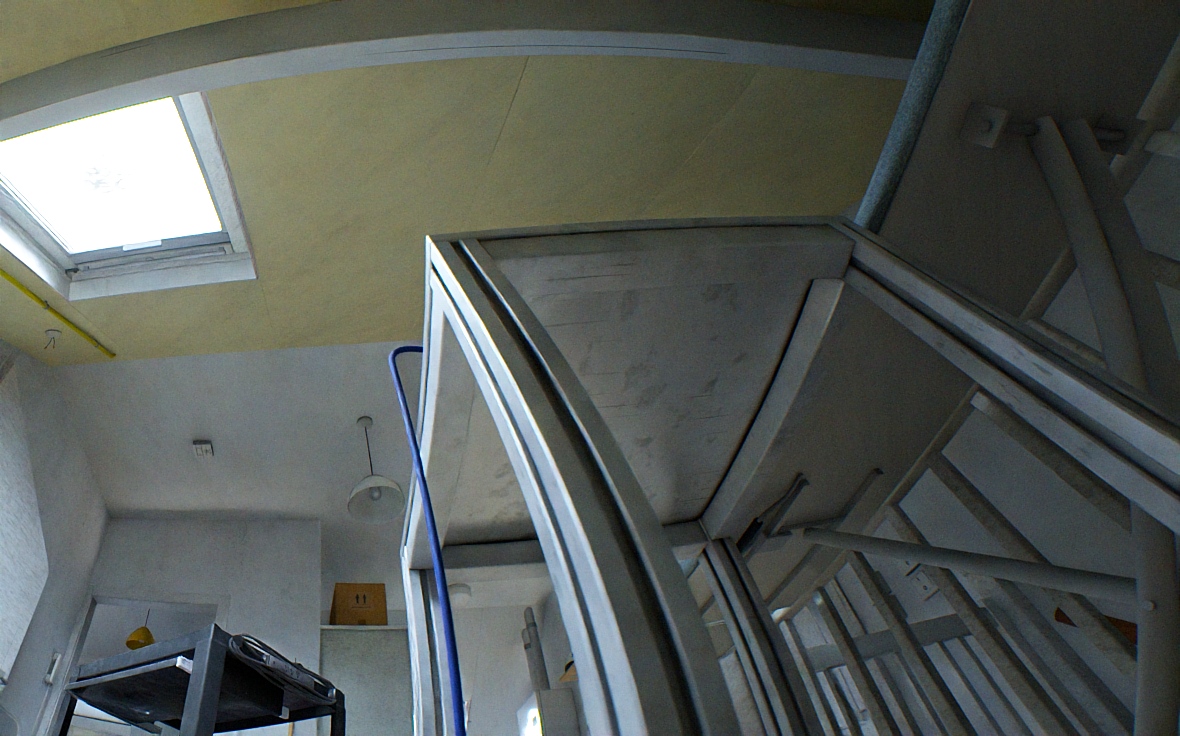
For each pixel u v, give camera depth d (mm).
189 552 3334
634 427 395
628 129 784
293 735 2215
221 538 3349
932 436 207
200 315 2151
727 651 586
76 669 1577
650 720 96
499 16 581
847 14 285
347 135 1021
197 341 2482
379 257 1546
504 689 3245
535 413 208
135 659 1352
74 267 1975
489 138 941
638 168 888
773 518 371
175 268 1899
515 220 1227
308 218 1371
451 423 423
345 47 681
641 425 391
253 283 1817
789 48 355
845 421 268
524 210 1173
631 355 357
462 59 754
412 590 540
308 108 957
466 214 1247
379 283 1730
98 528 3541
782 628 474
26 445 2481
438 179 1118
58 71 881
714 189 850
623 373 369
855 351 232
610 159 892
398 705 2261
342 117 968
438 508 490
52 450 2986
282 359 2565
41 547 2431
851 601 648
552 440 193
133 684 1283
